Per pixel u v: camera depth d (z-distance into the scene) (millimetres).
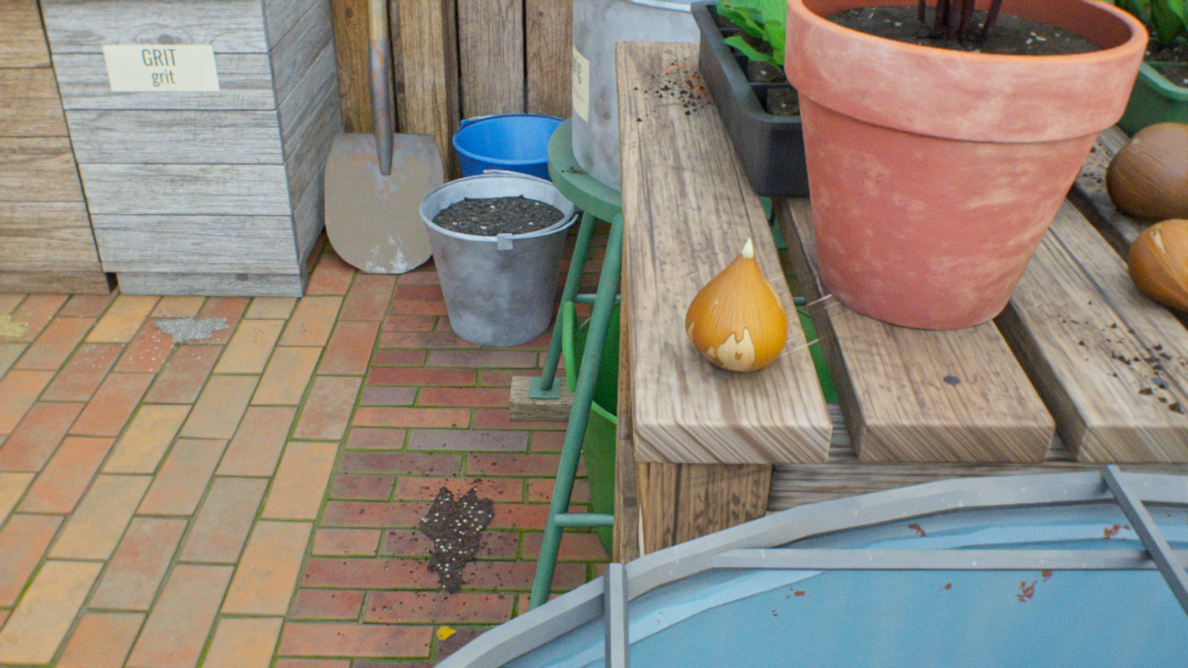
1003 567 288
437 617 1424
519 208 2034
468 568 1505
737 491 419
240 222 2039
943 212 406
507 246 1849
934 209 406
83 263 2086
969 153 386
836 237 446
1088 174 601
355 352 1986
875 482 428
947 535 313
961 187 397
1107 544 322
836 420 428
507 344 2009
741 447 396
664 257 503
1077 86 368
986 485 312
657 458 398
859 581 315
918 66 369
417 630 1403
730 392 407
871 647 334
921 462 402
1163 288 458
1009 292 450
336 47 2378
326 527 1578
